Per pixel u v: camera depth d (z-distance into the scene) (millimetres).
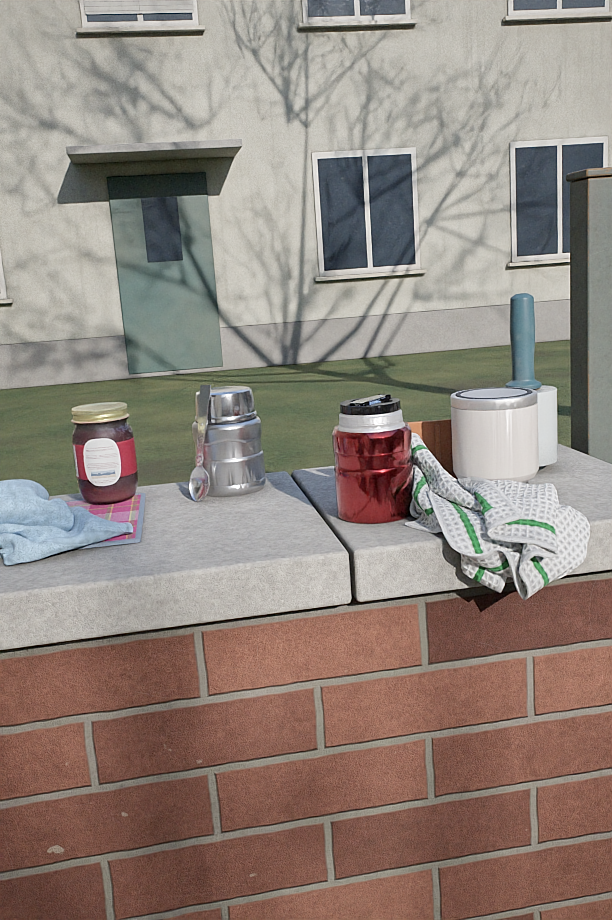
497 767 1064
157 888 1016
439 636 1019
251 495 1214
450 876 1081
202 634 969
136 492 1279
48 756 964
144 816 997
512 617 1030
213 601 932
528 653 1043
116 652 956
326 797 1032
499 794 1071
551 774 1079
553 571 948
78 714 961
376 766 1036
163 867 1013
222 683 983
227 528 1065
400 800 1050
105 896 1007
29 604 899
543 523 946
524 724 1059
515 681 1047
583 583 1038
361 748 1028
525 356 1211
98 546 1025
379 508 1034
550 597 1034
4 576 947
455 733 1046
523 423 1063
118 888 1008
